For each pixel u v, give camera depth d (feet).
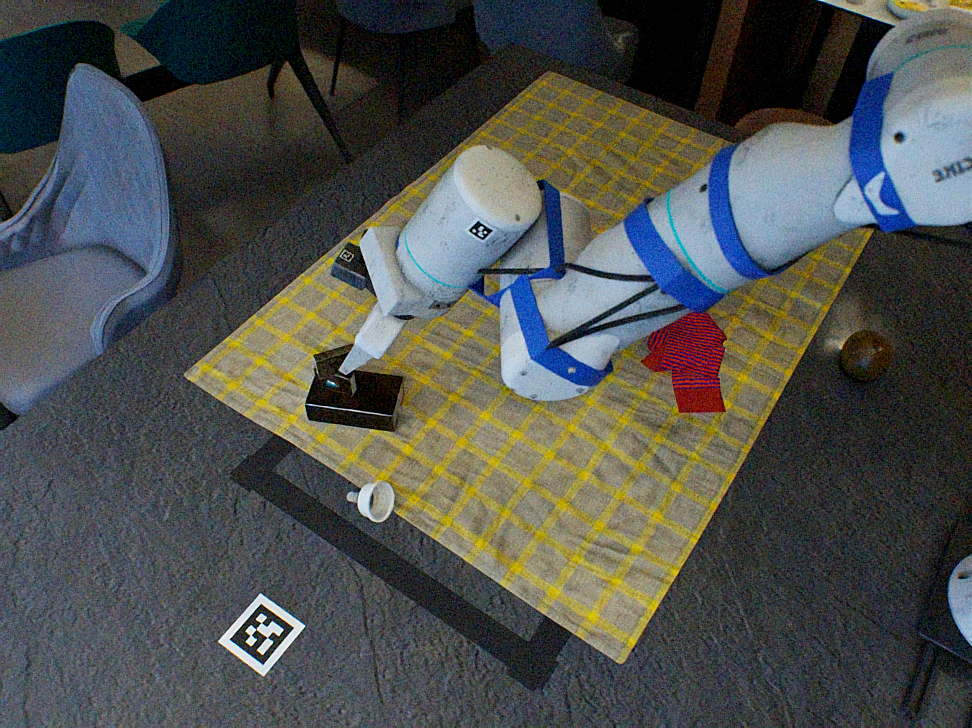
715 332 4.013
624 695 2.958
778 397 3.821
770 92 8.902
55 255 6.321
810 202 1.955
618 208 4.663
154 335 3.972
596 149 5.009
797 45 10.365
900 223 1.895
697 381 3.836
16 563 3.207
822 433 3.717
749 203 2.029
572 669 3.012
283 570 3.225
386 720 2.880
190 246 8.569
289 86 10.492
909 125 1.740
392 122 10.055
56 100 7.063
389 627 3.093
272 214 8.922
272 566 3.234
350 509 3.405
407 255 2.777
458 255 2.651
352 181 4.753
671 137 5.111
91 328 5.570
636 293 2.291
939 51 1.860
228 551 3.269
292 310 4.097
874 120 1.847
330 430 3.647
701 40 8.996
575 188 4.765
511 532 3.356
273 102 10.258
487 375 3.870
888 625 3.150
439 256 2.682
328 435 3.630
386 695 2.934
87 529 3.310
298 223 4.511
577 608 3.158
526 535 3.349
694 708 2.935
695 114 5.283
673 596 3.203
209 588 3.169
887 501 3.500
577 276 2.406
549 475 3.533
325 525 3.354
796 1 8.112
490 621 3.118
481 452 3.597
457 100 5.303
